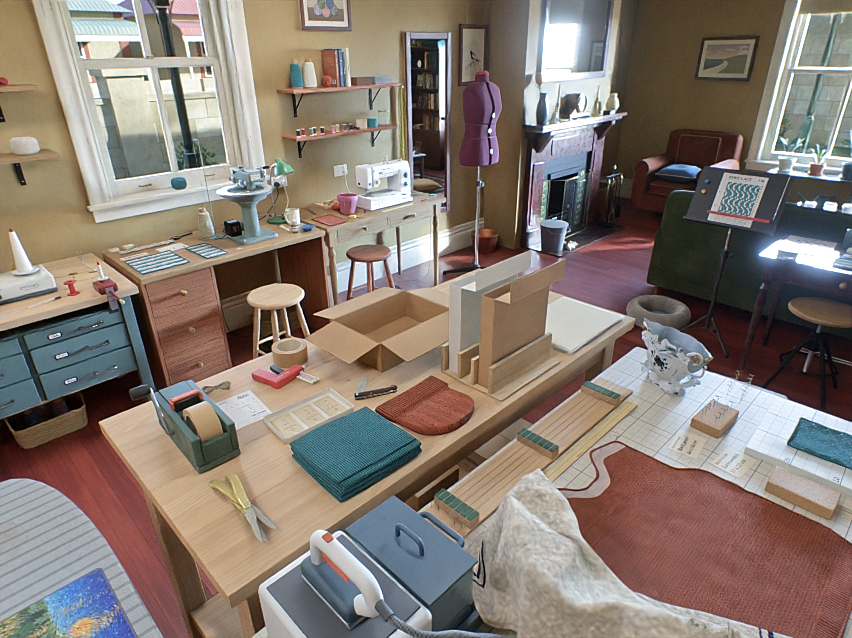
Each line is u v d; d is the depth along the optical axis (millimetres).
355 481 1125
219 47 3267
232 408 1425
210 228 3207
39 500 1167
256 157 3538
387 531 969
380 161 4285
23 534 1084
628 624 816
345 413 1385
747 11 5510
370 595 750
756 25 5494
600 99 5532
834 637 949
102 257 3086
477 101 3946
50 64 2648
